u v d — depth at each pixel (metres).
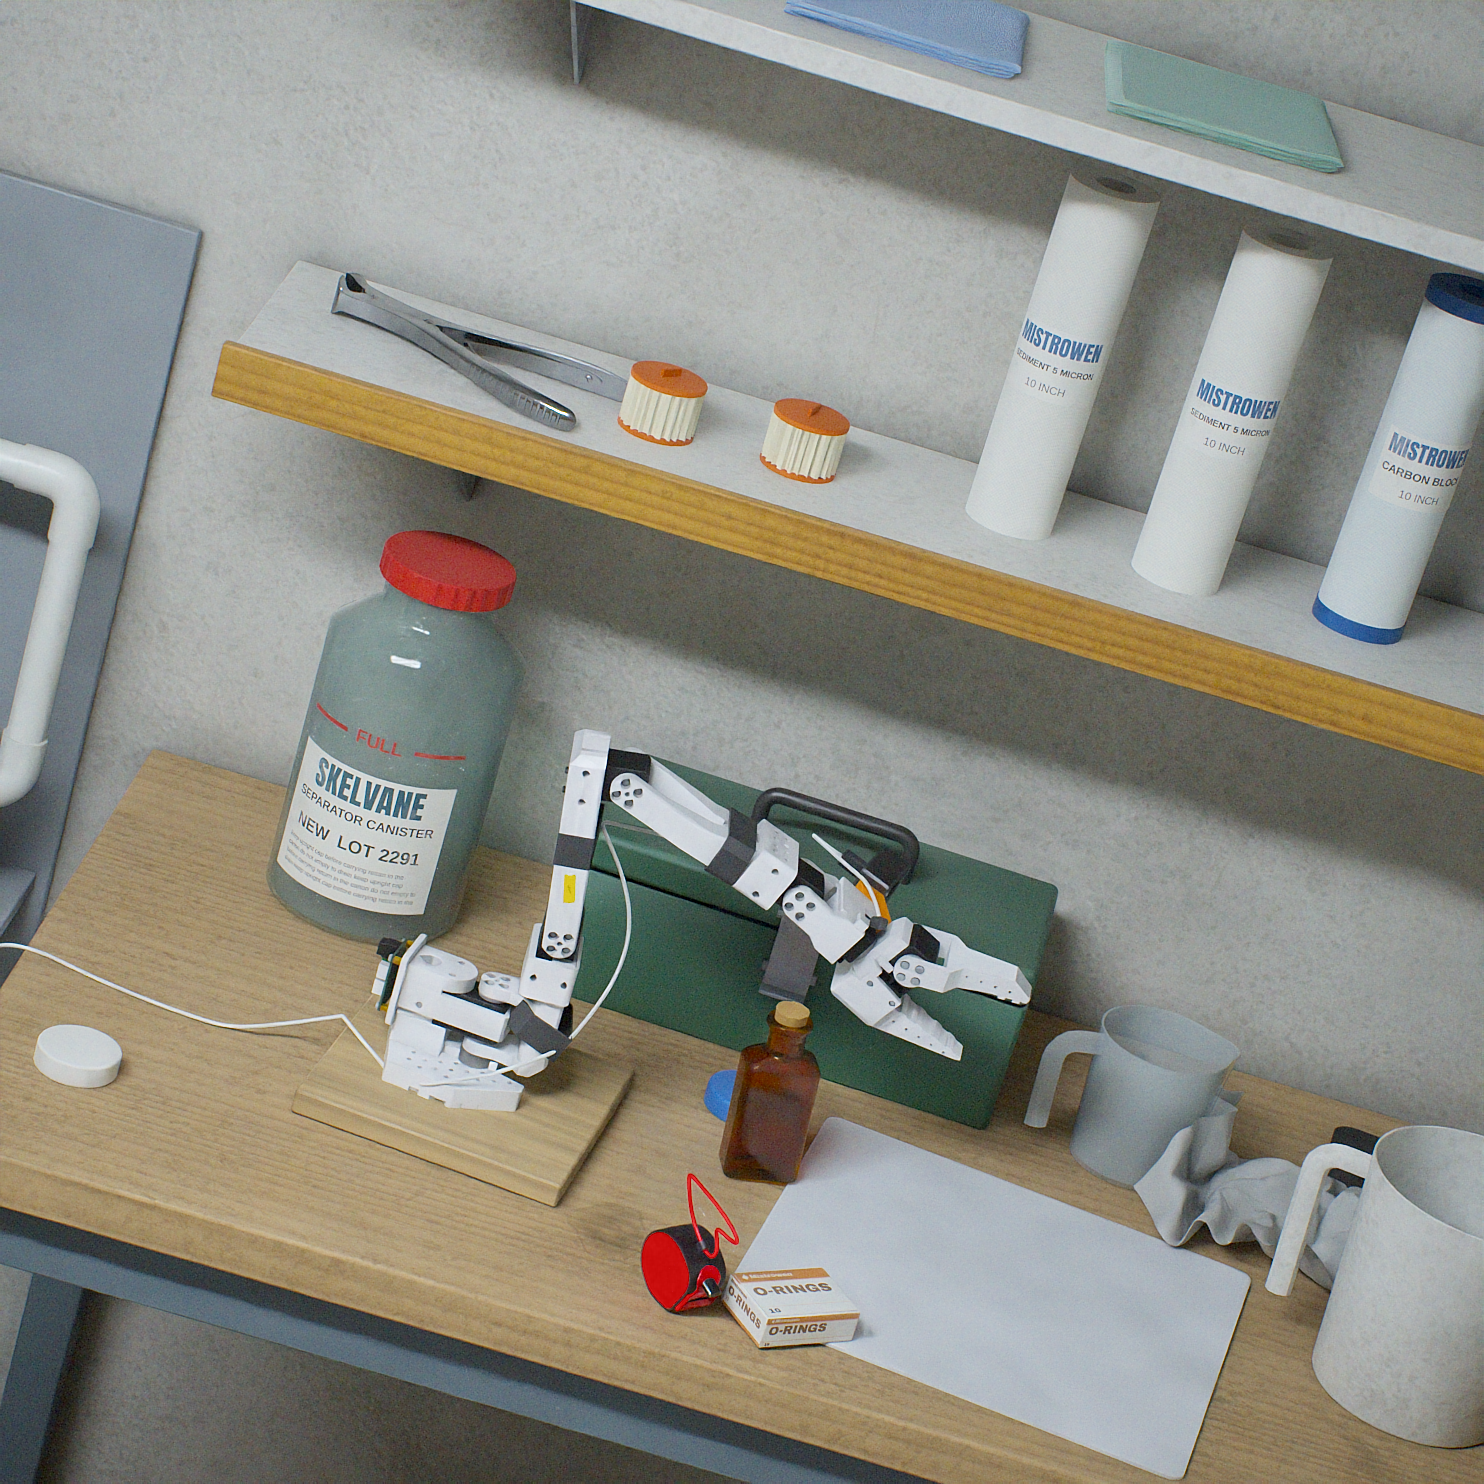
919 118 2.995
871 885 2.862
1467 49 2.938
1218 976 3.217
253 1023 2.900
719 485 2.900
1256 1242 3.006
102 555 3.170
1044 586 2.843
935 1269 2.845
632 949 3.032
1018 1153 3.028
